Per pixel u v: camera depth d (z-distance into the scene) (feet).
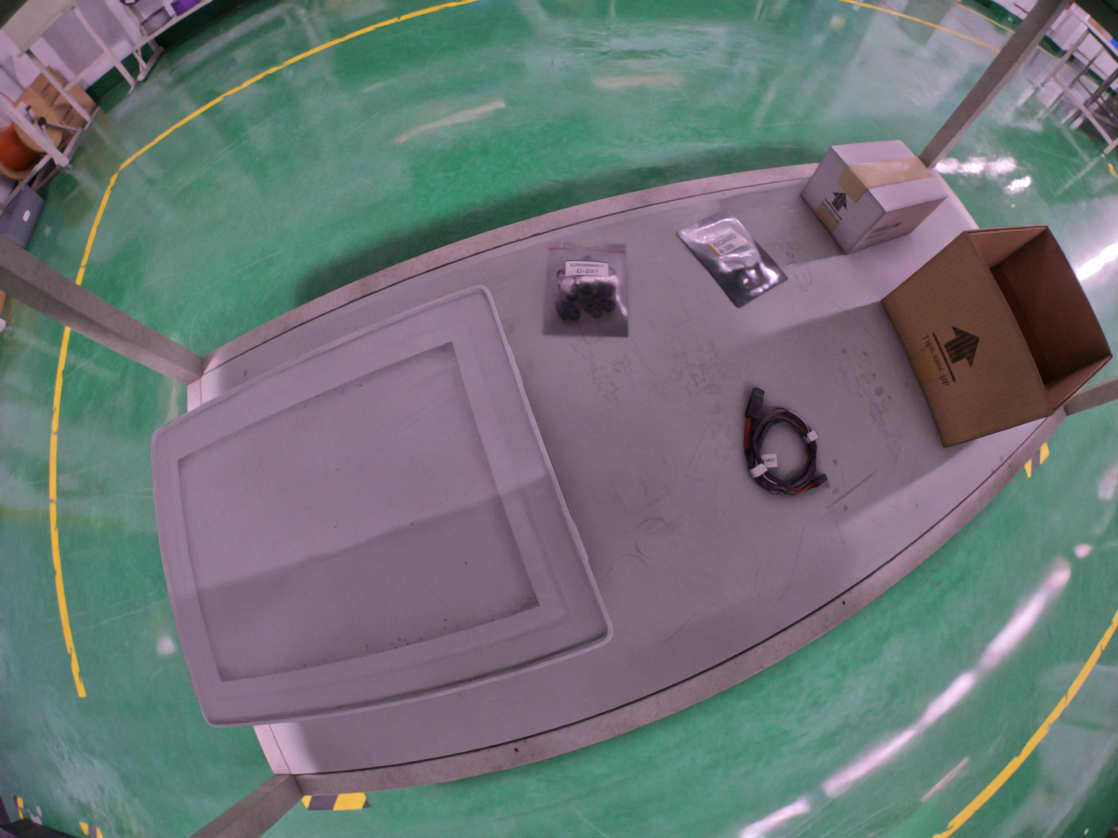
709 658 1.375
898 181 1.588
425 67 3.285
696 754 1.775
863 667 1.888
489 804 1.669
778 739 1.784
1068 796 1.233
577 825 1.640
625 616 1.422
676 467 1.579
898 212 1.580
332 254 2.595
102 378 2.314
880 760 1.687
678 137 2.956
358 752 1.220
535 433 1.013
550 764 1.760
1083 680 1.632
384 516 0.959
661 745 1.796
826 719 1.805
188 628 0.831
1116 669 1.588
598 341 1.717
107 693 1.573
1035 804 1.310
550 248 1.831
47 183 3.450
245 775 1.574
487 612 0.903
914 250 1.946
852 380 1.695
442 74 3.230
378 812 1.603
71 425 2.181
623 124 2.984
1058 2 0.649
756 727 1.813
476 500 0.977
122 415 2.228
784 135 3.047
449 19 3.642
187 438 0.997
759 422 1.626
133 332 1.203
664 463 1.582
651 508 1.535
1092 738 1.400
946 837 1.390
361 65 3.367
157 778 1.425
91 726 1.434
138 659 1.714
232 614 0.859
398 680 0.845
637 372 1.682
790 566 1.472
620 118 3.008
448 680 0.852
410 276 1.806
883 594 2.012
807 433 1.580
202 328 2.437
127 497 2.052
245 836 0.737
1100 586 1.885
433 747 1.251
